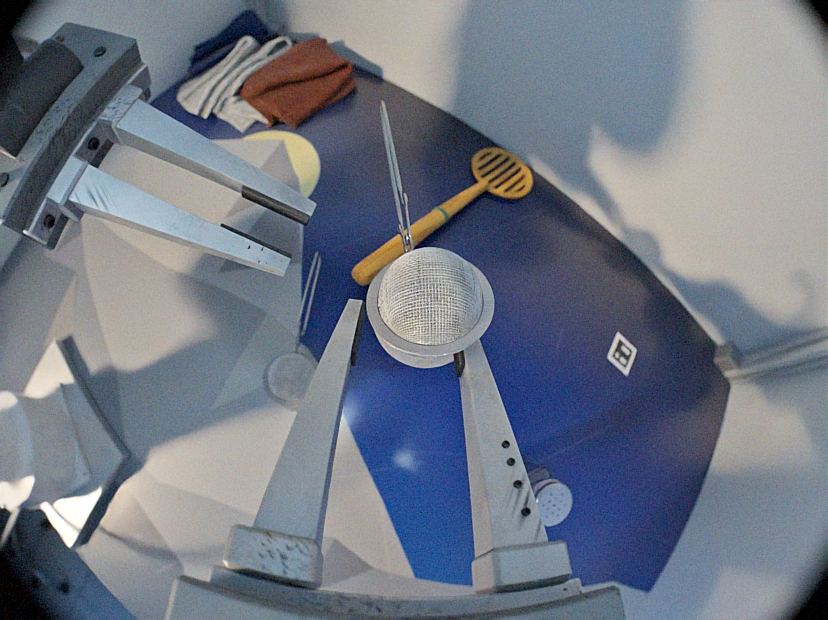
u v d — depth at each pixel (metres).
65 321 0.261
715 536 0.244
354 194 0.381
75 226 0.300
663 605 0.228
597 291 0.395
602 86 0.278
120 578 0.178
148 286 0.302
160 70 0.362
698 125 0.230
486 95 0.389
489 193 0.414
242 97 0.367
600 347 0.370
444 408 0.319
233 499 0.253
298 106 0.391
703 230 0.313
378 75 0.466
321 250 0.351
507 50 0.313
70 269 0.282
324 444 0.084
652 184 0.328
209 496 0.248
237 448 0.271
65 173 0.069
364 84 0.453
